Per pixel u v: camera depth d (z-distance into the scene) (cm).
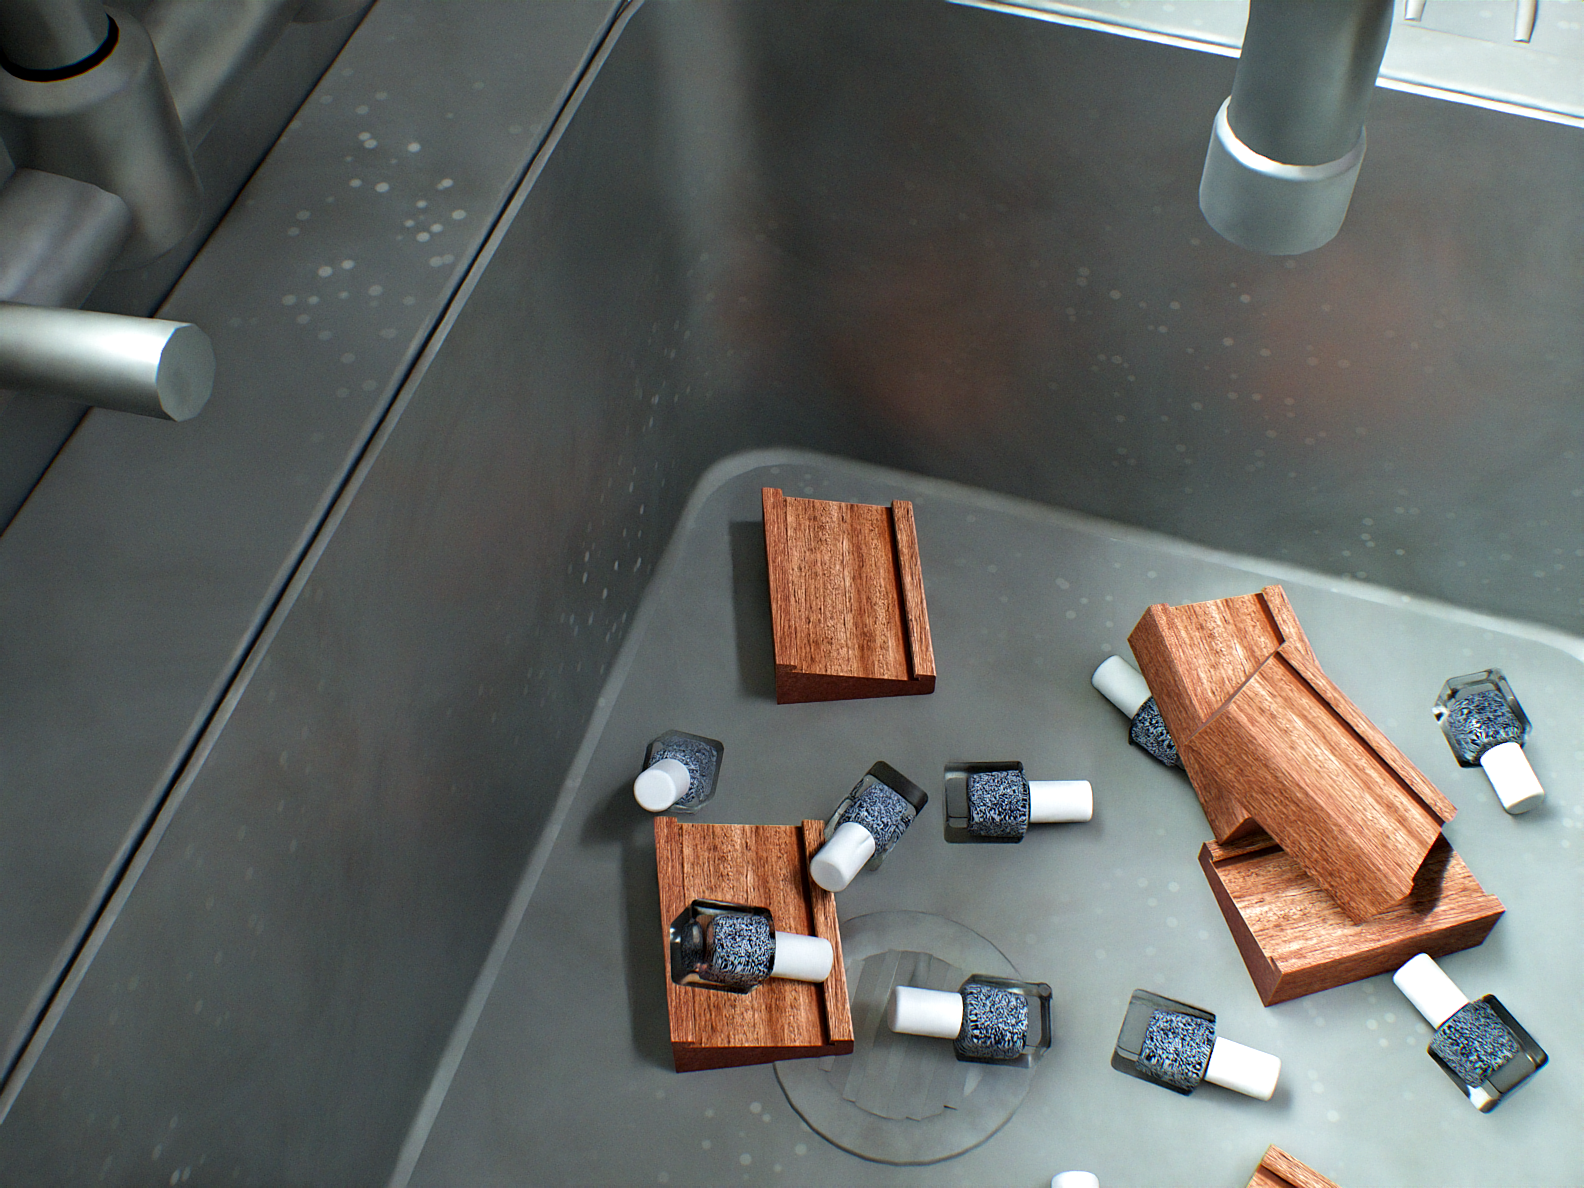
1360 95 29.8
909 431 81.0
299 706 50.8
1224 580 80.0
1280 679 69.8
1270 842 70.9
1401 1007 68.6
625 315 69.5
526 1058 67.7
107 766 46.1
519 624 65.8
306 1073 56.4
